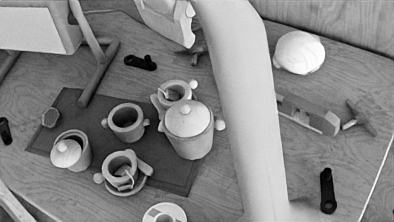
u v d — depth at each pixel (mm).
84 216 664
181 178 683
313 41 756
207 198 659
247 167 403
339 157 670
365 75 767
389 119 700
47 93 842
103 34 929
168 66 842
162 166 702
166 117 667
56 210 675
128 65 856
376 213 1185
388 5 720
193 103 665
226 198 655
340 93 749
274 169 406
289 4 847
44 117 774
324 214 615
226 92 361
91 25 955
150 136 742
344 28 814
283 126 722
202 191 667
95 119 781
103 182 699
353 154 670
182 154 689
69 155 665
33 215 1392
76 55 899
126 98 805
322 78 775
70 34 762
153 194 675
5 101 845
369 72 770
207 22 323
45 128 783
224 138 723
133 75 840
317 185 646
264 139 383
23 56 925
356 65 784
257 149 387
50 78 867
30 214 1395
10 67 902
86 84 842
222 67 346
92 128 769
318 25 845
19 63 912
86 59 887
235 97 359
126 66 858
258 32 331
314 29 858
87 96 800
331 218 609
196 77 815
